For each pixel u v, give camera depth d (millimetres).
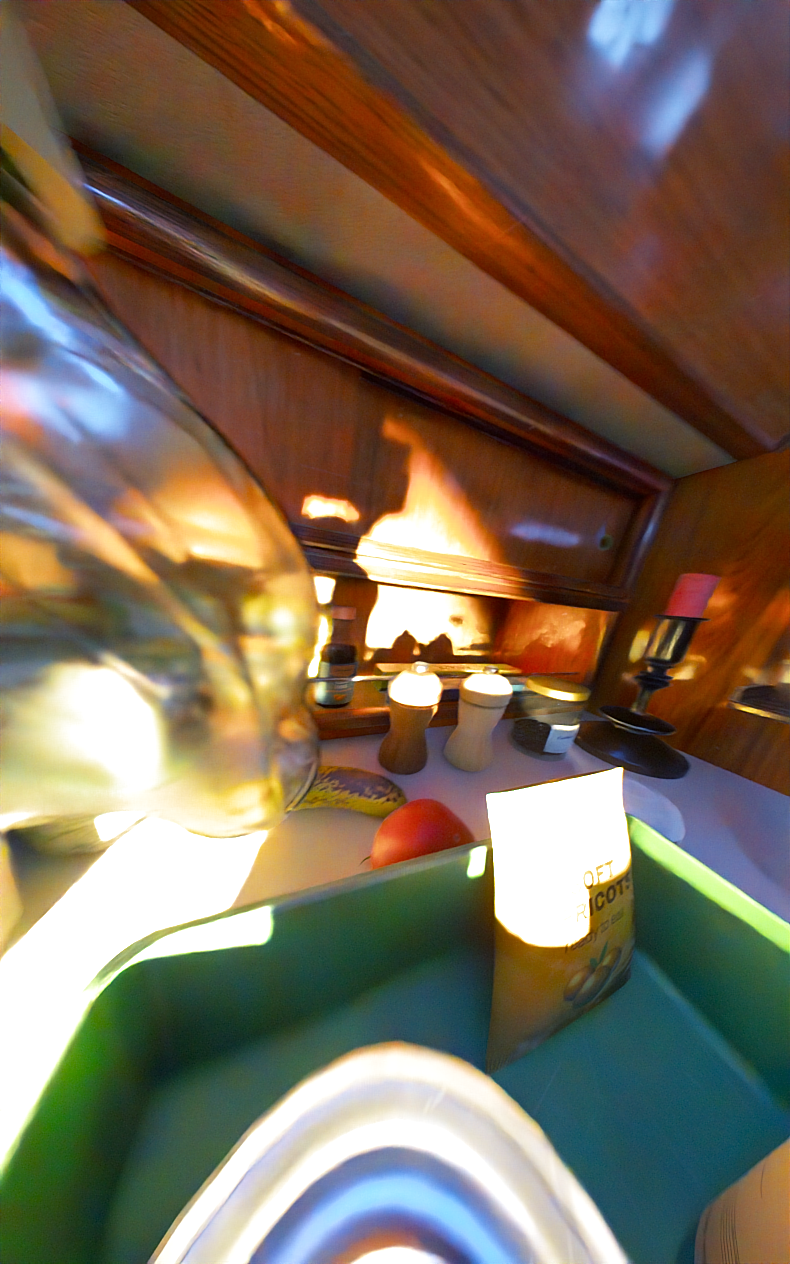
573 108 133
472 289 190
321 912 96
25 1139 50
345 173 144
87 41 115
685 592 306
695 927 123
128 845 169
